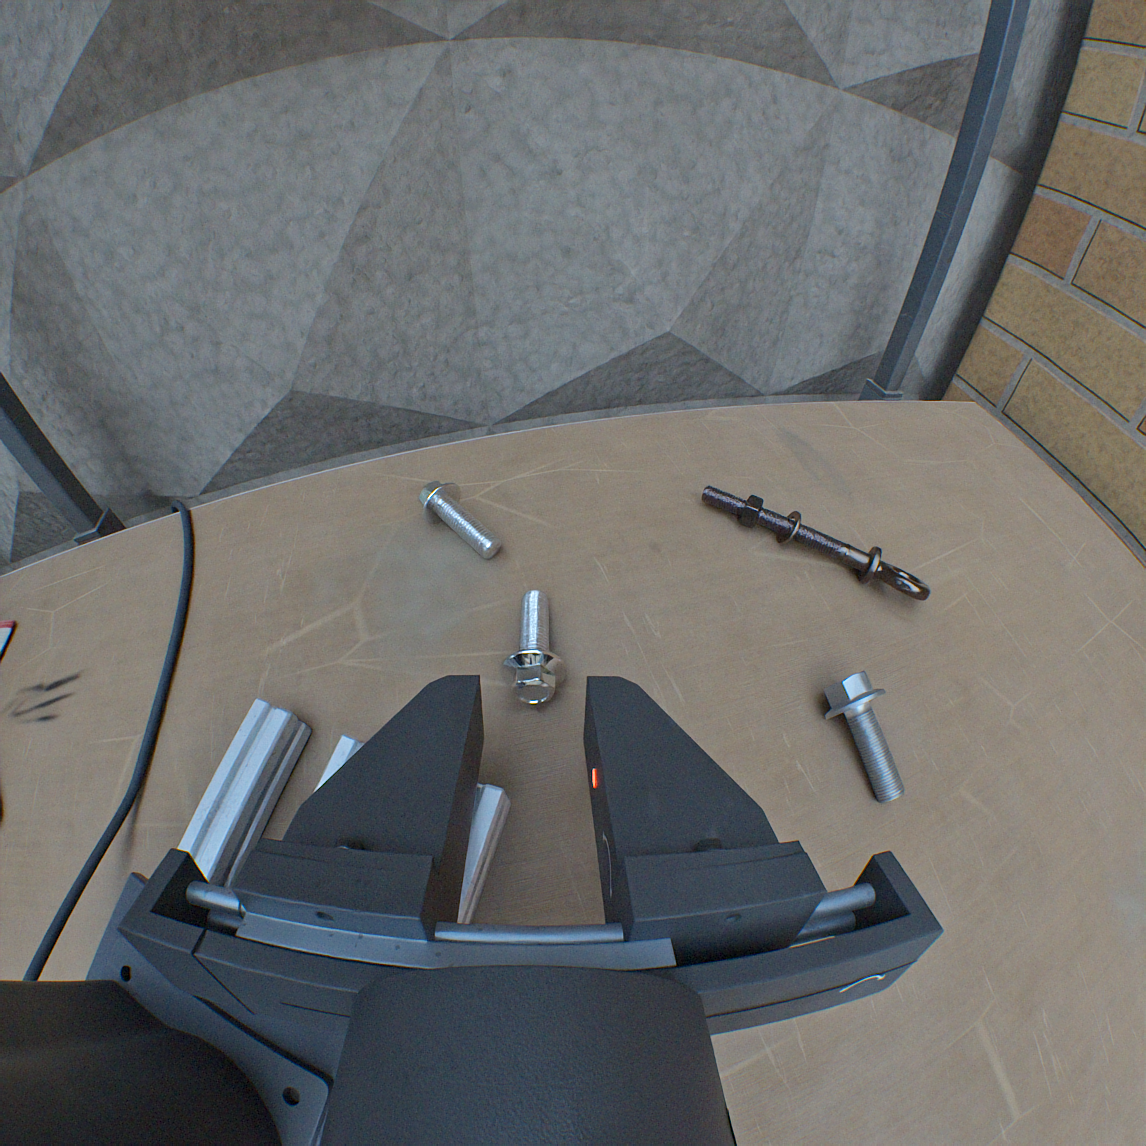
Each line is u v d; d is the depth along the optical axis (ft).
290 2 0.376
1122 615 0.642
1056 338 0.888
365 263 0.829
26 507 0.882
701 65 0.632
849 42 0.566
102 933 0.361
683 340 1.131
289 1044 0.276
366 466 0.917
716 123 0.732
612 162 0.776
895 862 0.230
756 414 1.032
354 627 0.670
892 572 0.645
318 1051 0.276
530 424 1.352
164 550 0.788
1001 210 0.901
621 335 1.101
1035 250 0.832
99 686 0.590
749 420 1.013
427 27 0.500
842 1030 0.329
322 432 1.135
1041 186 0.708
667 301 1.031
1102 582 0.703
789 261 1.055
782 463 0.910
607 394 1.305
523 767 0.543
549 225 0.873
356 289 0.863
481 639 0.656
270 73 0.487
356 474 0.901
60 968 0.315
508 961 0.195
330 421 1.105
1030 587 0.697
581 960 0.197
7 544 0.974
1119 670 0.561
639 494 0.842
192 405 0.944
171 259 0.664
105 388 0.827
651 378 1.269
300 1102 0.236
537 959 0.197
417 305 0.960
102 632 0.660
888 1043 0.309
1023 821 0.438
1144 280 0.551
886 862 0.231
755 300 1.120
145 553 0.786
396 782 0.312
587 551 0.756
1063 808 0.435
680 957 0.218
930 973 0.349
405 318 0.970
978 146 0.553
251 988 0.174
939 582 0.708
